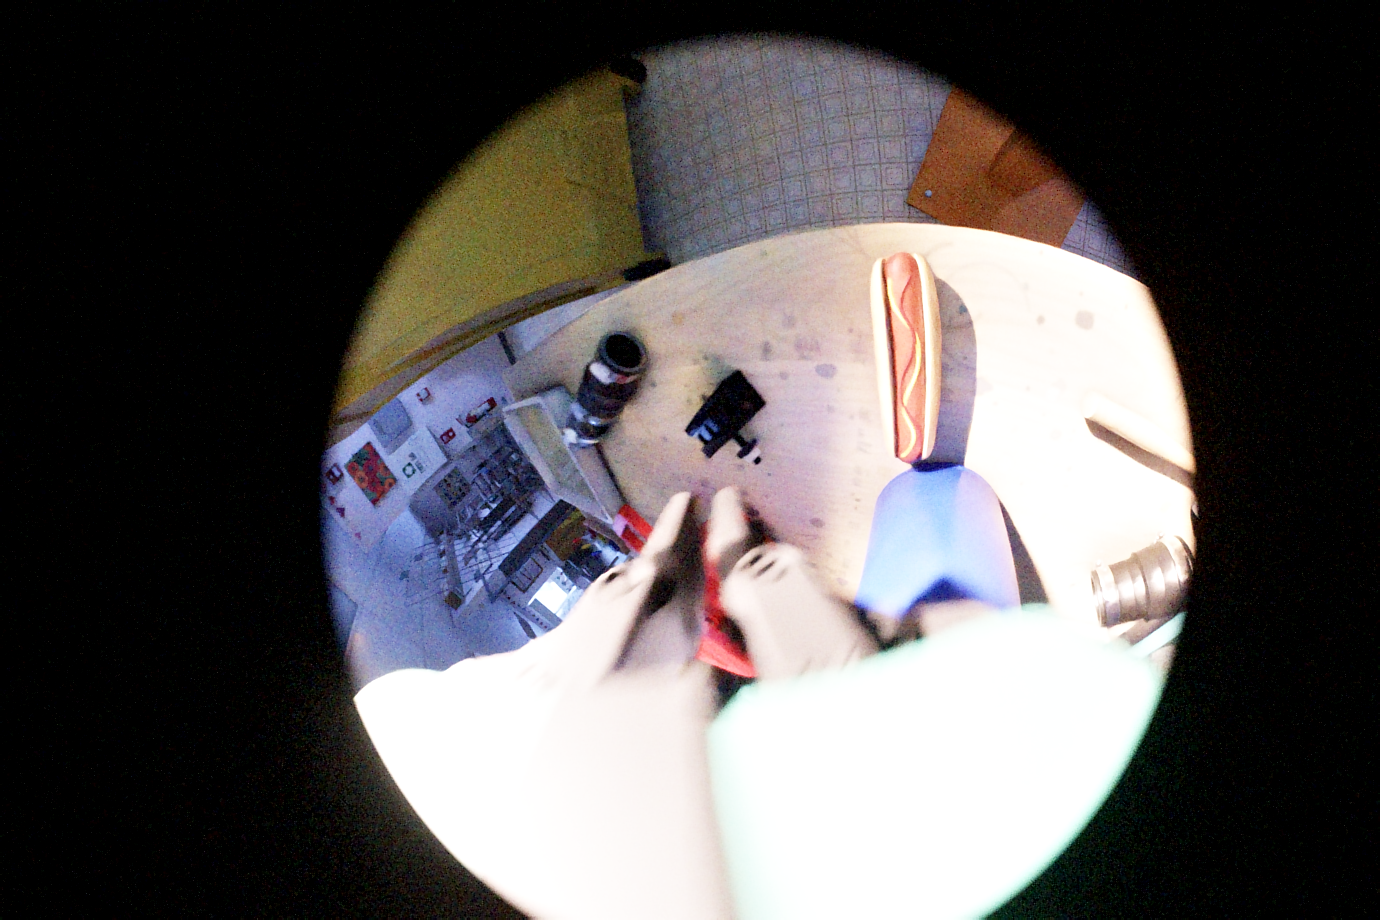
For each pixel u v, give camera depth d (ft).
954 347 0.469
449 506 9.782
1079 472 0.423
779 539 1.295
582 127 0.876
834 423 0.769
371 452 2.619
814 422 0.799
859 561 1.124
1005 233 1.103
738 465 1.088
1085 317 0.241
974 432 0.562
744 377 0.797
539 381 1.432
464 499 10.681
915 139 0.948
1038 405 0.420
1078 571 0.556
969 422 0.555
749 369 0.777
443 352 1.262
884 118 0.911
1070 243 0.786
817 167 1.468
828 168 1.442
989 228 1.158
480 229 0.815
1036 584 0.698
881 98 0.777
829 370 0.668
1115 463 0.335
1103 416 0.284
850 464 0.836
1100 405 0.280
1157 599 0.224
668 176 1.883
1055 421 0.410
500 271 1.128
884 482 0.814
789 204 1.826
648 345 0.873
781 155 1.475
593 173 1.264
